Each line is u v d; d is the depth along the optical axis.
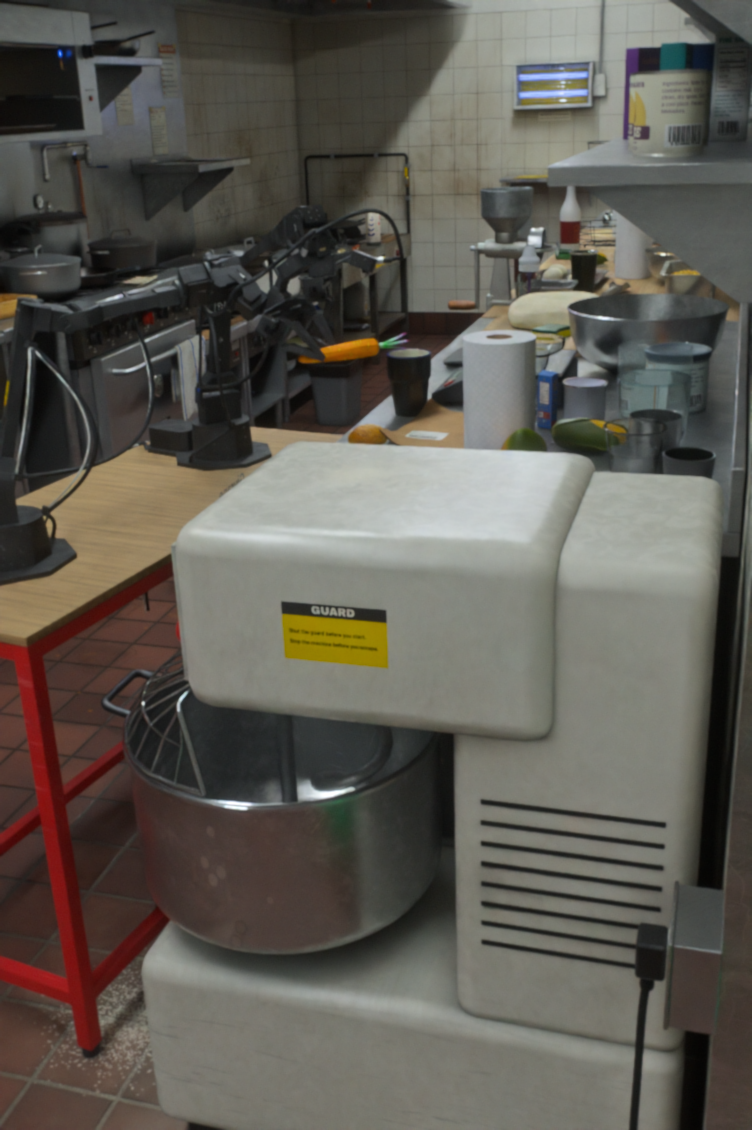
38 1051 2.049
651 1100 1.520
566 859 1.438
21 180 4.697
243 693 1.461
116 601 1.923
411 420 2.396
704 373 2.359
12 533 1.950
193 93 6.332
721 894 1.320
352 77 7.606
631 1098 1.388
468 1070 1.590
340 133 7.755
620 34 7.077
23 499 2.352
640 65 2.303
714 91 2.116
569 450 2.175
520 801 1.427
